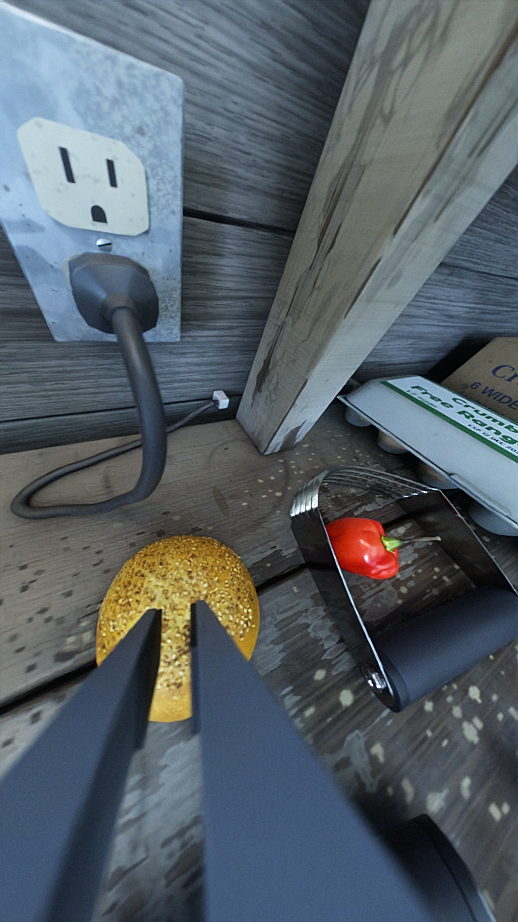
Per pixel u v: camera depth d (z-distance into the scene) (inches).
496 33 2.26
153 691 2.54
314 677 4.43
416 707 4.33
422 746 3.99
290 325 5.72
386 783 3.66
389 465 9.28
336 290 4.40
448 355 15.12
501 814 3.60
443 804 3.59
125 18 3.17
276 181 5.09
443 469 7.73
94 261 3.38
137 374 2.60
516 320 14.50
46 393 7.27
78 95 2.70
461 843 3.37
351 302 4.21
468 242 8.29
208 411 10.99
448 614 4.94
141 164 3.23
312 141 4.78
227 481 7.55
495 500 6.80
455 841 3.37
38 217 3.33
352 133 3.58
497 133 2.80
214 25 3.42
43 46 2.41
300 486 7.83
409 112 2.95
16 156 2.88
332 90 4.32
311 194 4.43
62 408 7.93
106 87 2.72
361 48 3.25
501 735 4.22
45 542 5.47
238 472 7.89
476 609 5.05
